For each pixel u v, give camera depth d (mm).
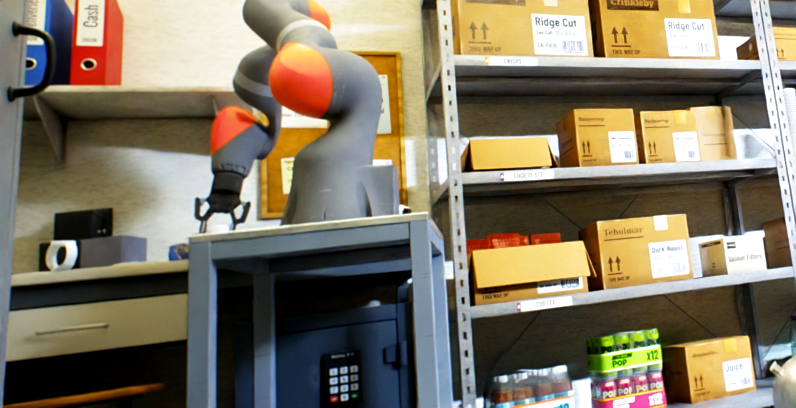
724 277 2618
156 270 1823
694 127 2818
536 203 2883
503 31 2568
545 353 2753
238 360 1889
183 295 1860
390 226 1572
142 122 2412
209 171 2455
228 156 2125
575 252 2459
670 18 2852
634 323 2923
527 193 2851
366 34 2778
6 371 2070
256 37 2618
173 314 1841
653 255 2620
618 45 2738
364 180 1738
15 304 1721
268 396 1798
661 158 2733
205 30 2557
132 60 2445
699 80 3029
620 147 2632
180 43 2515
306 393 1932
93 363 2207
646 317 2950
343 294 2527
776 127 2869
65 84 2289
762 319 3160
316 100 1738
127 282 1818
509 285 2349
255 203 2487
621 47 2740
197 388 1422
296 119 2591
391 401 2008
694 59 2796
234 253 1494
